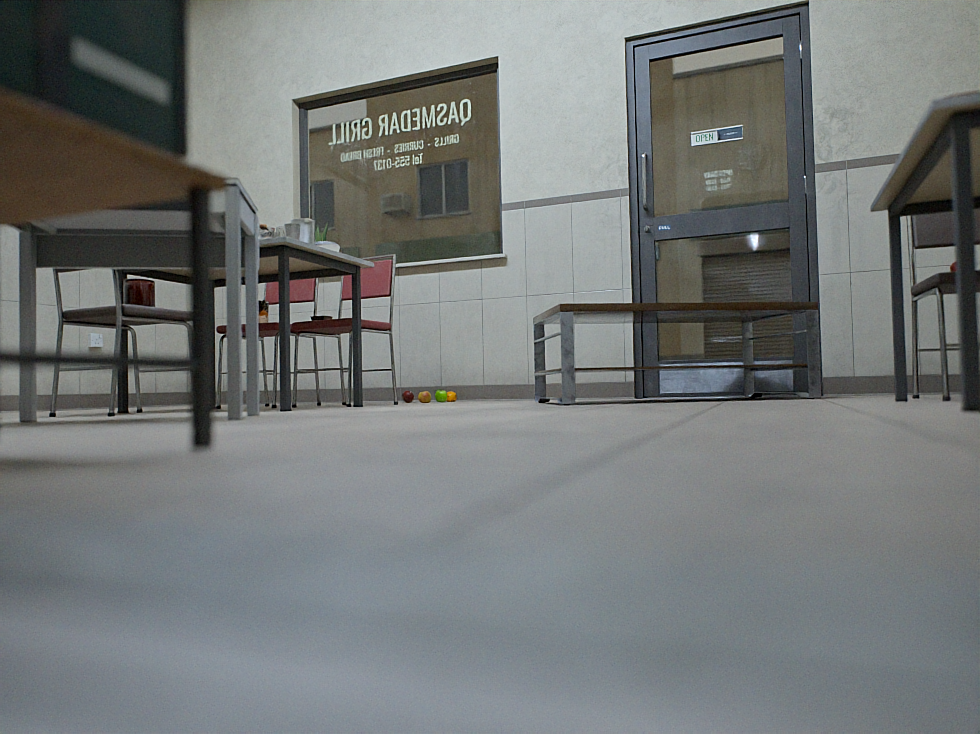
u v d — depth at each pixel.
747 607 0.253
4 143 0.887
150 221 2.387
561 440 1.081
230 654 0.224
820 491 0.528
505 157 4.451
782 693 0.184
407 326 4.689
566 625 0.239
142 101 1.037
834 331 3.732
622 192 4.168
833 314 3.735
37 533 0.421
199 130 5.396
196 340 1.084
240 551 0.361
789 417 1.621
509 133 4.444
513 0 4.451
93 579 0.312
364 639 0.231
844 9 3.744
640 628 0.234
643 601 0.263
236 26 5.281
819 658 0.205
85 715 0.183
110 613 0.269
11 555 0.363
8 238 4.095
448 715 0.179
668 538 0.379
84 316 3.024
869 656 0.206
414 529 0.418
